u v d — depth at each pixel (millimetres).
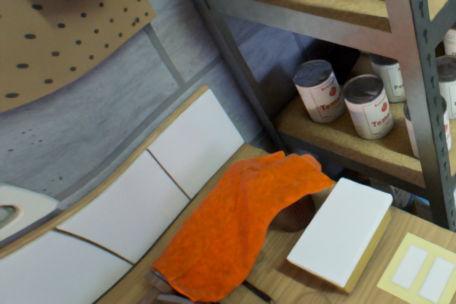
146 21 560
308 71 812
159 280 548
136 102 599
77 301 570
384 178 766
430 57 508
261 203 587
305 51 929
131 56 575
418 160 759
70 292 559
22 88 450
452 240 623
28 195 474
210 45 708
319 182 611
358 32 512
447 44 909
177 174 674
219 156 753
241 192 630
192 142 691
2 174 486
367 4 536
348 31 519
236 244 619
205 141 716
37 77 456
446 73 770
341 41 541
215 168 750
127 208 590
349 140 810
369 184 1148
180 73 667
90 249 556
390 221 655
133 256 614
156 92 631
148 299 542
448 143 750
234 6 605
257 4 573
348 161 790
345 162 799
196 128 693
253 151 787
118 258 593
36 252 515
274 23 586
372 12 521
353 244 565
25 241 510
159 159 635
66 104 505
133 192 596
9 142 480
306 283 593
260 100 832
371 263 608
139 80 597
